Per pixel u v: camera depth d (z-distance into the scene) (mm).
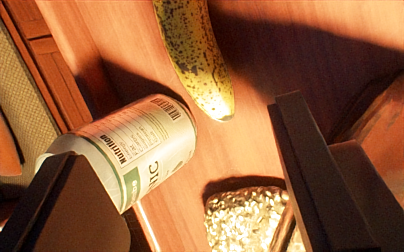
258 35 253
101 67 346
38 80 1181
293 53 244
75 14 336
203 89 255
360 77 227
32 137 1144
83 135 239
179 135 283
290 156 61
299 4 231
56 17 322
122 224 94
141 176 250
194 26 244
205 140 314
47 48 1233
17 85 1118
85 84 331
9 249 61
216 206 302
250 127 284
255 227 274
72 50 327
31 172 1205
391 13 208
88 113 1306
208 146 315
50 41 1246
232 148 301
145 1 296
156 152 261
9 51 1111
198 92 258
